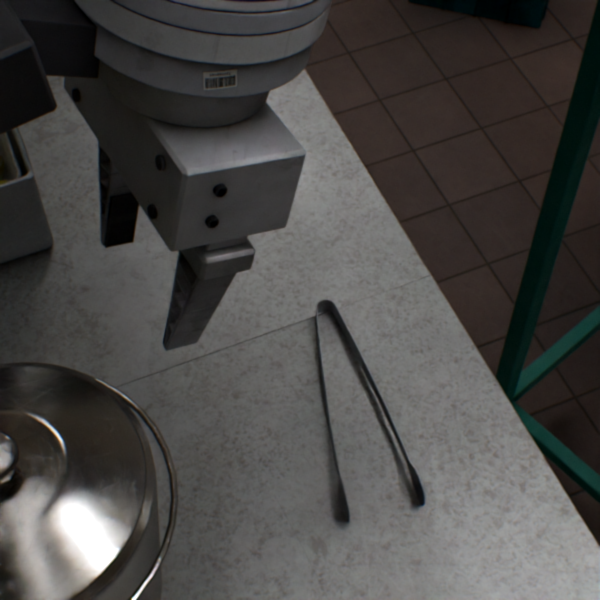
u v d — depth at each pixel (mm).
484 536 771
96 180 962
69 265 910
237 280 899
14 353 862
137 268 907
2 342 867
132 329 873
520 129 2217
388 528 775
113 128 459
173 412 830
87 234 928
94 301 889
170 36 385
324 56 2343
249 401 835
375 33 2382
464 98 2268
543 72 2308
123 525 602
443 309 881
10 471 584
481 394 836
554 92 2275
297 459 807
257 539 772
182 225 428
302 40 407
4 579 579
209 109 425
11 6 385
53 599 579
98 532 596
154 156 429
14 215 869
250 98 434
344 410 830
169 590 752
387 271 903
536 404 1857
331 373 848
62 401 638
